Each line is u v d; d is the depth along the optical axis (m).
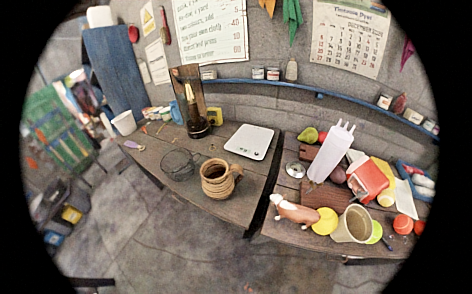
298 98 0.435
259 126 0.602
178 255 0.704
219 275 0.587
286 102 0.475
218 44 0.416
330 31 0.202
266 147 0.442
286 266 0.581
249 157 0.415
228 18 0.316
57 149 0.916
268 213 0.269
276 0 0.208
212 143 0.502
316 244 0.181
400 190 0.170
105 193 1.150
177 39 0.464
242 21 0.309
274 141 0.496
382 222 0.141
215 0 0.266
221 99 0.627
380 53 0.136
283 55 0.351
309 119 0.466
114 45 0.458
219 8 0.291
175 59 0.562
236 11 0.284
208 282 0.540
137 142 0.597
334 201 0.236
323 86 0.348
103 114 1.088
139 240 0.758
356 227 0.150
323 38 0.233
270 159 0.416
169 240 0.804
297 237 0.207
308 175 0.331
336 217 0.169
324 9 0.159
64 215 0.529
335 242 0.167
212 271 0.613
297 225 0.230
